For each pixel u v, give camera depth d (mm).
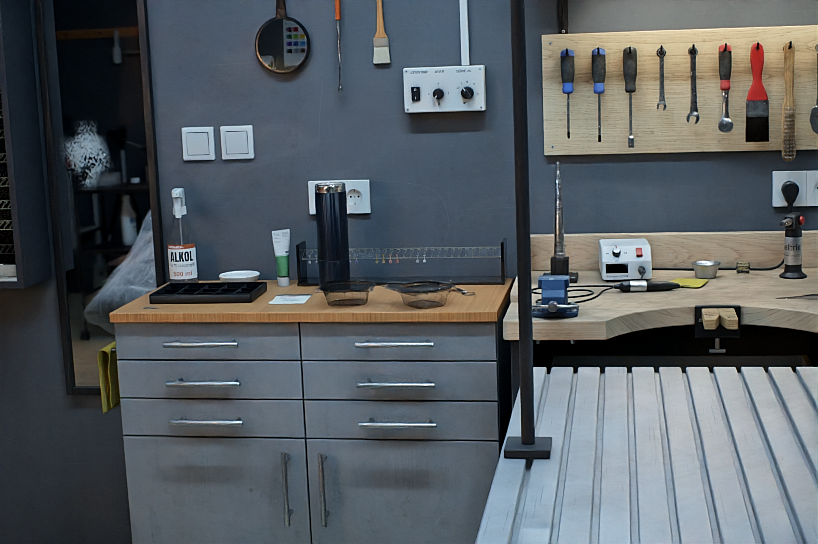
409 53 3060
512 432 1789
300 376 2816
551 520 1453
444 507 2813
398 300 2867
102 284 3284
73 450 3394
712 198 2999
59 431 3392
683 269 2981
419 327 2751
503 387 2857
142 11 3130
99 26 3165
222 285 3057
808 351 3023
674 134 2972
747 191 2982
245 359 2831
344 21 3073
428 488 2811
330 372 2803
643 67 2958
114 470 3384
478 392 2754
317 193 2961
